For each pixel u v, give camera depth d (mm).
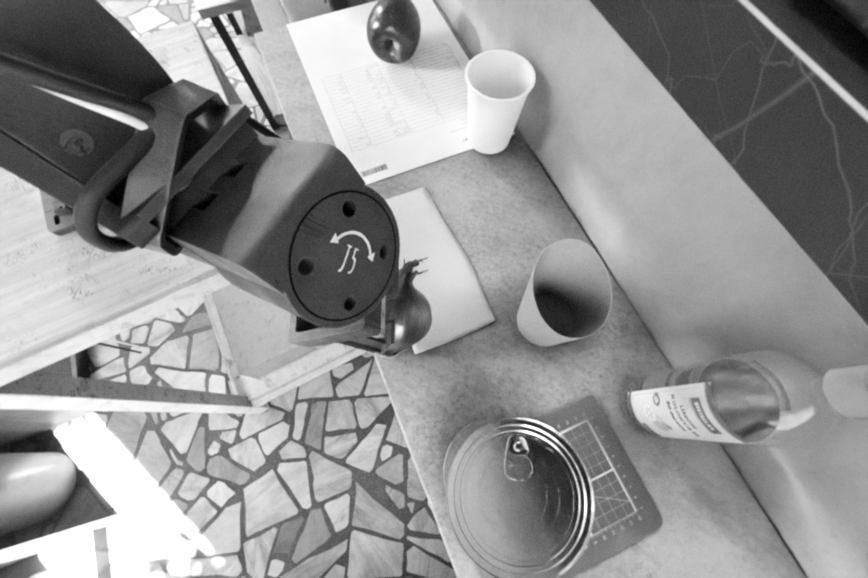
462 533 236
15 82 103
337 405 1175
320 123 490
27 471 967
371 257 152
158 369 1207
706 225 285
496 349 388
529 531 237
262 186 130
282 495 1086
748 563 325
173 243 150
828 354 238
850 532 270
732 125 62
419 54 535
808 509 297
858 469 248
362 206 141
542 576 228
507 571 229
